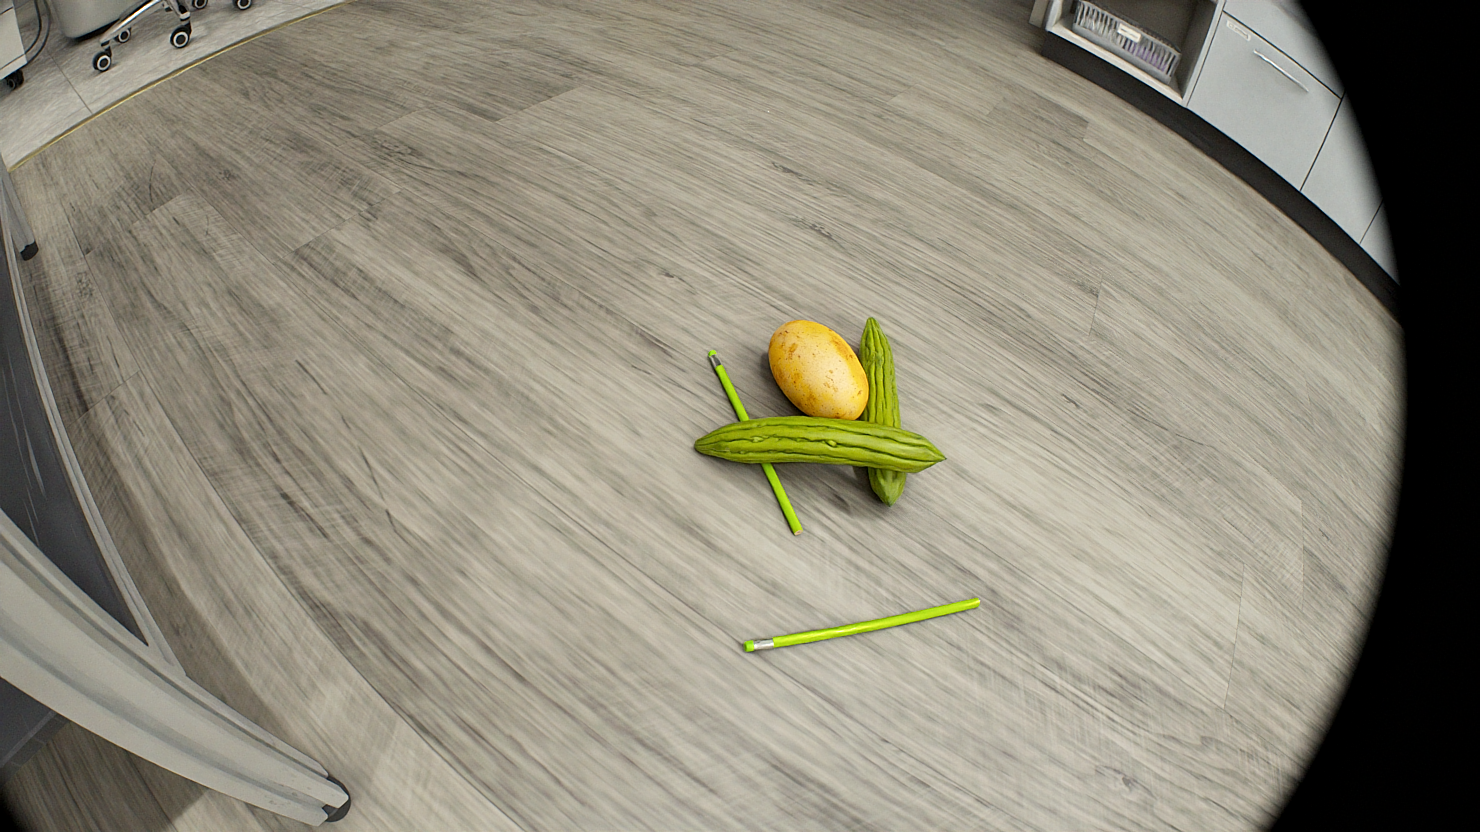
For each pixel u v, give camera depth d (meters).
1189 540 0.509
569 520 0.494
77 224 0.711
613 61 1.075
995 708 0.407
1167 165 1.199
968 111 1.124
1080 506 0.532
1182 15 1.486
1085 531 0.514
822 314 0.669
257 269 0.655
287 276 0.650
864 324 0.666
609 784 0.369
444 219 0.728
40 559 0.129
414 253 0.685
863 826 0.353
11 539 0.115
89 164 0.828
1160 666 0.421
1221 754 0.356
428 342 0.601
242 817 0.314
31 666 0.112
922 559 0.491
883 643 0.443
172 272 0.646
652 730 0.395
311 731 0.365
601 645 0.432
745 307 0.665
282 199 0.746
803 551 0.491
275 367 0.566
